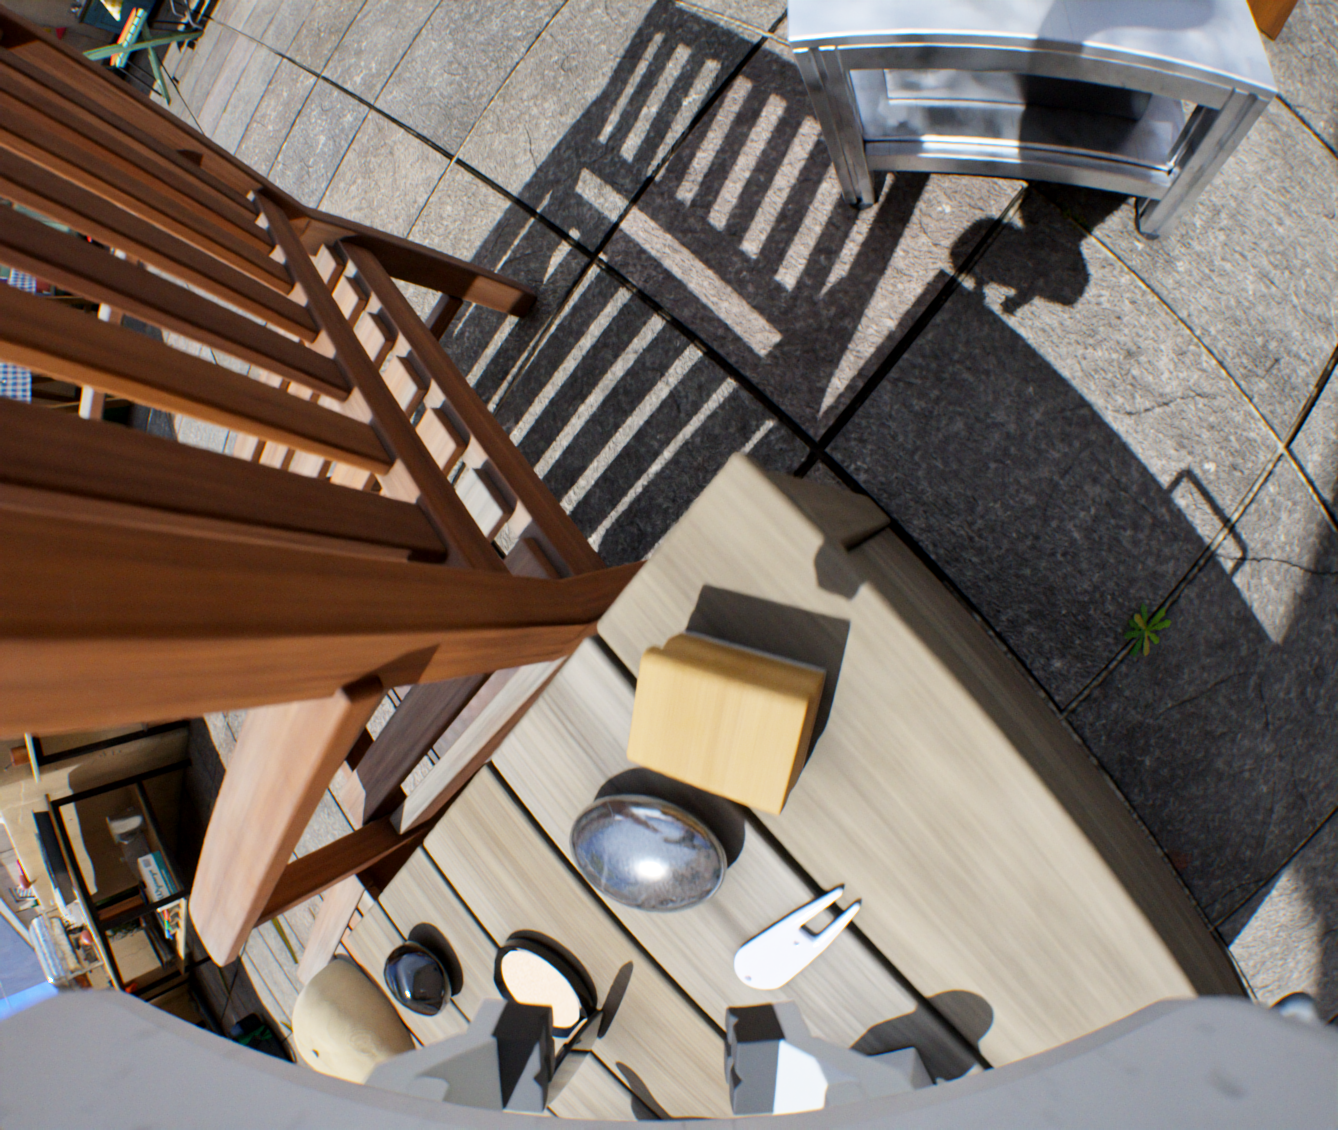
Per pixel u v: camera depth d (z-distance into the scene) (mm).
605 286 841
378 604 200
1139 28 221
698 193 756
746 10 674
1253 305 417
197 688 134
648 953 272
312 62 1240
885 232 645
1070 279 542
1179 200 381
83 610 91
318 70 1220
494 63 907
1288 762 430
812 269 697
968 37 298
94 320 157
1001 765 184
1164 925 207
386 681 229
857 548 297
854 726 211
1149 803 540
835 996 221
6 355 113
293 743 226
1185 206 380
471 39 932
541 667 467
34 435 110
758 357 746
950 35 303
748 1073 83
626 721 258
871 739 208
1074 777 308
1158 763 535
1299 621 424
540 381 912
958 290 614
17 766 1256
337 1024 547
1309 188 324
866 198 619
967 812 191
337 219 562
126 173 236
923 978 201
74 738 1523
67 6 2147
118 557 108
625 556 869
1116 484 548
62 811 1509
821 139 663
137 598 107
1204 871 492
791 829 226
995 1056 184
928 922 200
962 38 302
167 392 185
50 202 157
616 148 807
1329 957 346
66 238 158
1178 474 505
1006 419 607
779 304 724
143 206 244
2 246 118
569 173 851
